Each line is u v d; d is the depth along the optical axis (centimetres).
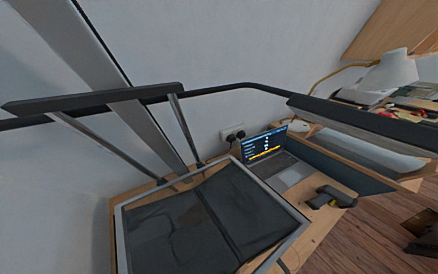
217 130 53.4
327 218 44.0
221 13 23.9
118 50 20.6
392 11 44.2
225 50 29.6
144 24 19.9
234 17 25.5
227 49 29.7
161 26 21.1
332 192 45.8
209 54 28.4
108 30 18.5
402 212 104.7
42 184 31.4
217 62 30.8
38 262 23.3
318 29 39.6
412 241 83.2
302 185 54.4
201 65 29.4
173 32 22.4
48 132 24.1
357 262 80.6
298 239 39.2
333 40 47.7
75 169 32.9
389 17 45.2
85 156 31.6
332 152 54.2
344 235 92.1
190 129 44.2
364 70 94.1
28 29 15.3
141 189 53.0
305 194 51.1
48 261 24.5
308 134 59.2
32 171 27.9
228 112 48.0
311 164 65.6
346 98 89.3
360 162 49.3
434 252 71.2
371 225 97.2
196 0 20.9
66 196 35.3
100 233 37.8
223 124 52.4
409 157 39.7
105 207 45.7
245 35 29.3
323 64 57.2
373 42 50.7
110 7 17.1
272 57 38.6
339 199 44.3
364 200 112.9
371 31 49.7
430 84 166.6
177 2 20.0
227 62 32.2
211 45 27.2
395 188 42.8
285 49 38.9
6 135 21.4
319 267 78.8
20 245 22.6
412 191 39.8
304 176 56.7
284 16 30.7
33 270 22.2
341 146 51.2
